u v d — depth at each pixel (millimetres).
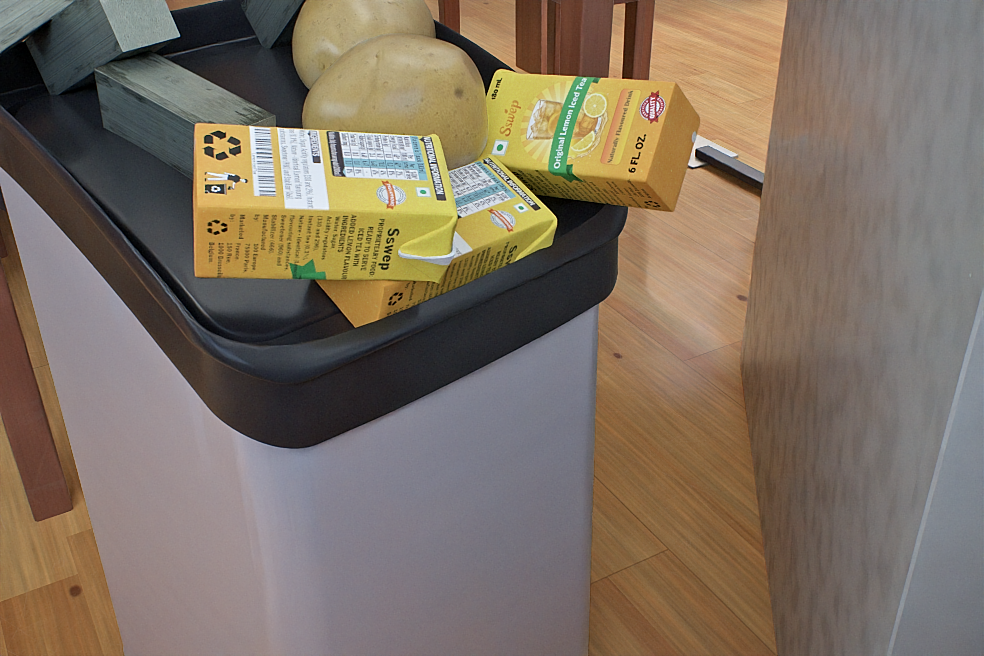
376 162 440
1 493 988
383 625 550
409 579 550
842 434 621
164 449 543
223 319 471
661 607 854
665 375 1133
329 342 443
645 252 1371
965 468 430
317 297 495
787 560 783
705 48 2094
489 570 595
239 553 516
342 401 456
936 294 454
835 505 630
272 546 491
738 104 1826
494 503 574
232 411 441
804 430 743
